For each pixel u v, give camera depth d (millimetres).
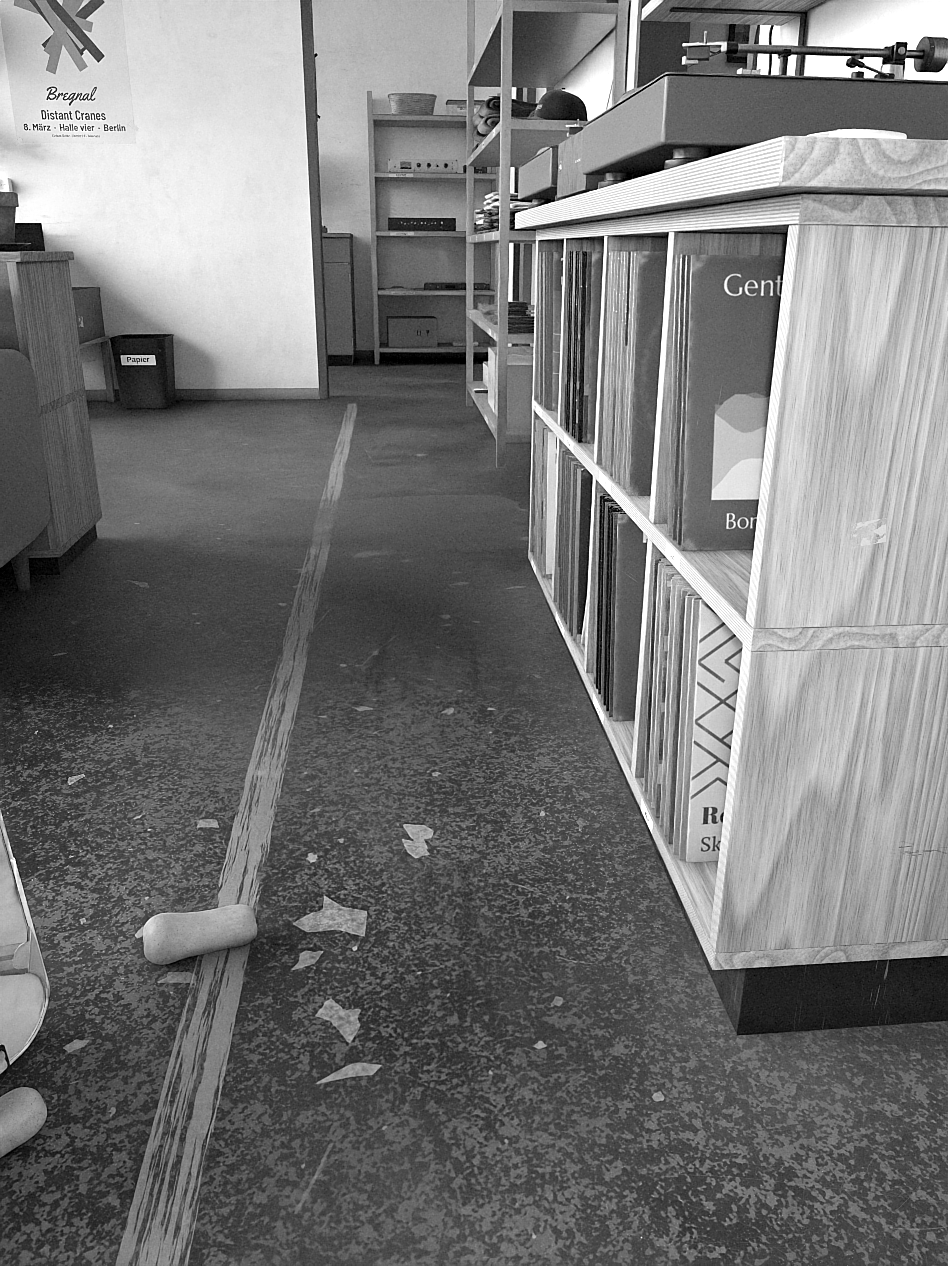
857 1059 1024
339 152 7033
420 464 3849
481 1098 975
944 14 1433
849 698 904
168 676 1931
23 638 2113
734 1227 845
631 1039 1050
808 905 987
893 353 791
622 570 1440
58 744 1663
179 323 5297
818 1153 916
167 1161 903
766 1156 913
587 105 4021
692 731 1111
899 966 1040
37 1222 843
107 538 2844
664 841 1188
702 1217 854
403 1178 889
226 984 1124
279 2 4797
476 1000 1103
